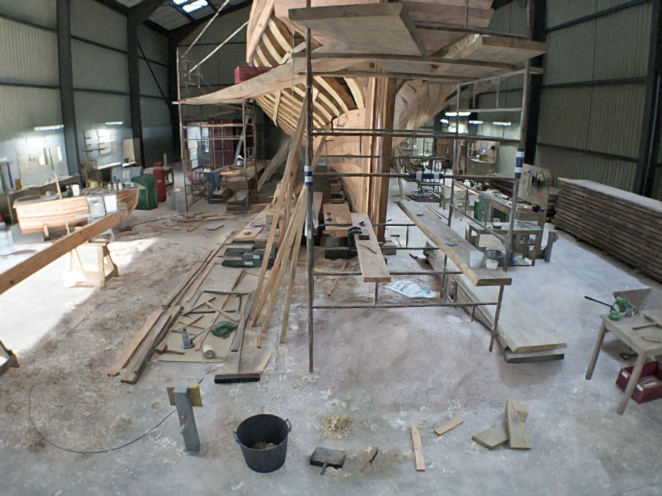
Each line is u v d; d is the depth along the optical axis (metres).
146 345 4.362
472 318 4.601
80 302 5.376
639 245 6.703
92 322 4.811
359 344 4.253
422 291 5.881
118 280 6.278
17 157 10.286
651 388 3.288
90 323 4.813
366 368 3.998
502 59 3.106
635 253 6.818
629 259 7.004
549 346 3.904
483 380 3.774
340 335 4.486
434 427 3.265
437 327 4.180
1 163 9.577
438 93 7.834
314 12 1.734
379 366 3.981
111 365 3.977
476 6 5.091
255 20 6.700
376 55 3.250
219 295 5.814
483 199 9.730
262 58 7.468
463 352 4.041
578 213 8.738
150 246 7.986
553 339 3.981
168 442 3.003
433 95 7.762
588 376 3.781
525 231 6.901
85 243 5.890
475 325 4.540
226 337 4.668
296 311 5.400
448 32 5.573
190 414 2.837
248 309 5.384
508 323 4.351
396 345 4.086
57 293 5.686
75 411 3.256
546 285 6.256
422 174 3.421
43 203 8.016
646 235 6.515
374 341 4.206
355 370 3.986
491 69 3.744
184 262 7.127
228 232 8.983
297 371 4.090
